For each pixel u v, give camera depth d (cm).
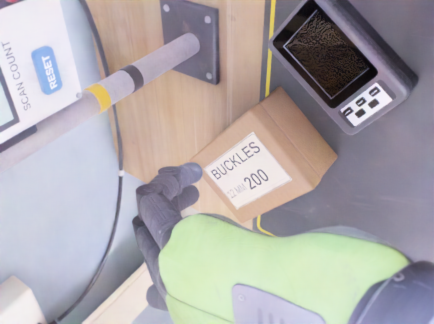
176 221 20.8
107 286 83.7
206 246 18.5
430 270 14.2
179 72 50.1
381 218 43.6
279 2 37.7
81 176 67.1
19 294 60.1
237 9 40.9
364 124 35.8
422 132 36.3
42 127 33.2
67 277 73.2
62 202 65.8
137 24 50.0
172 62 42.4
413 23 32.2
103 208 74.2
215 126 51.3
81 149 65.0
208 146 44.8
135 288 71.7
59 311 74.7
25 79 27.3
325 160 41.5
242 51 43.2
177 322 21.0
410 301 13.4
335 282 15.5
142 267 74.8
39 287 68.6
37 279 67.5
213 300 18.6
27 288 60.9
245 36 42.0
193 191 28.7
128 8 49.5
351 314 14.7
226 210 58.9
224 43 44.0
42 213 63.4
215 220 19.2
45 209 63.6
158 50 42.0
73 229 70.0
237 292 17.5
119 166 67.2
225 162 44.5
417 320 12.9
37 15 26.4
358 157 41.4
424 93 34.5
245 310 17.6
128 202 79.3
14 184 57.5
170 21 45.6
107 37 54.4
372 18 33.8
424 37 32.3
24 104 27.9
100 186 71.5
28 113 28.4
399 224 42.7
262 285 17.0
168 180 25.5
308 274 16.0
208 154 45.4
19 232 61.2
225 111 49.0
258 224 56.0
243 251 17.8
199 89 49.6
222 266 17.9
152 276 24.9
